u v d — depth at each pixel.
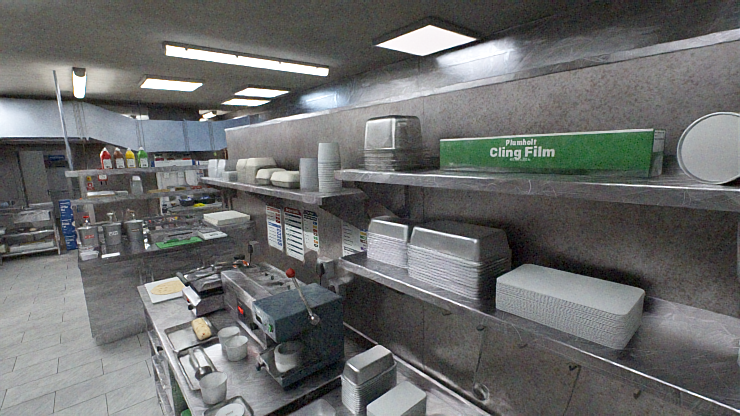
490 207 1.003
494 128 0.961
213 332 1.736
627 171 0.619
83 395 2.635
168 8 2.062
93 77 3.769
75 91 4.167
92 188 8.135
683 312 0.698
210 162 2.494
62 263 5.982
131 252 3.385
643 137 0.595
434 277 0.923
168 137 5.731
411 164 1.029
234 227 2.329
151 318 1.909
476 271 0.821
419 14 2.272
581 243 0.829
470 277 0.832
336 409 1.195
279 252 2.188
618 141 0.624
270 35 2.591
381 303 1.455
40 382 2.804
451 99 1.056
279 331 1.253
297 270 2.025
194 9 2.088
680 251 0.691
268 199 2.011
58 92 3.456
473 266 0.815
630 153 0.612
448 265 0.874
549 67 0.828
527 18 2.402
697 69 0.638
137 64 3.293
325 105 4.550
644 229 0.731
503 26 2.549
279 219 2.119
